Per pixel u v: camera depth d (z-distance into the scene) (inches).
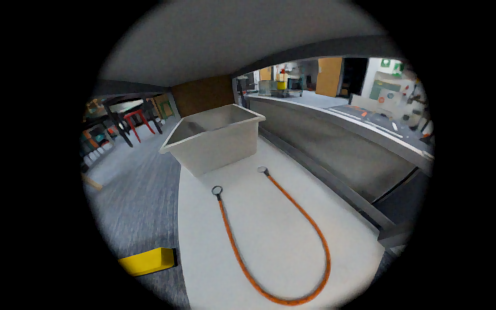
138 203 11.69
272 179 10.70
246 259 5.02
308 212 7.51
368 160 6.83
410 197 2.97
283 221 7.23
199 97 19.58
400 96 31.61
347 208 6.87
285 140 18.65
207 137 9.85
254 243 5.98
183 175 12.19
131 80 4.36
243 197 9.47
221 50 5.80
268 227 6.95
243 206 8.68
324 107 58.79
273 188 10.09
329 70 104.50
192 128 19.23
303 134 14.12
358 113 49.10
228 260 4.92
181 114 19.21
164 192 14.45
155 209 11.45
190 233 6.34
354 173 8.54
